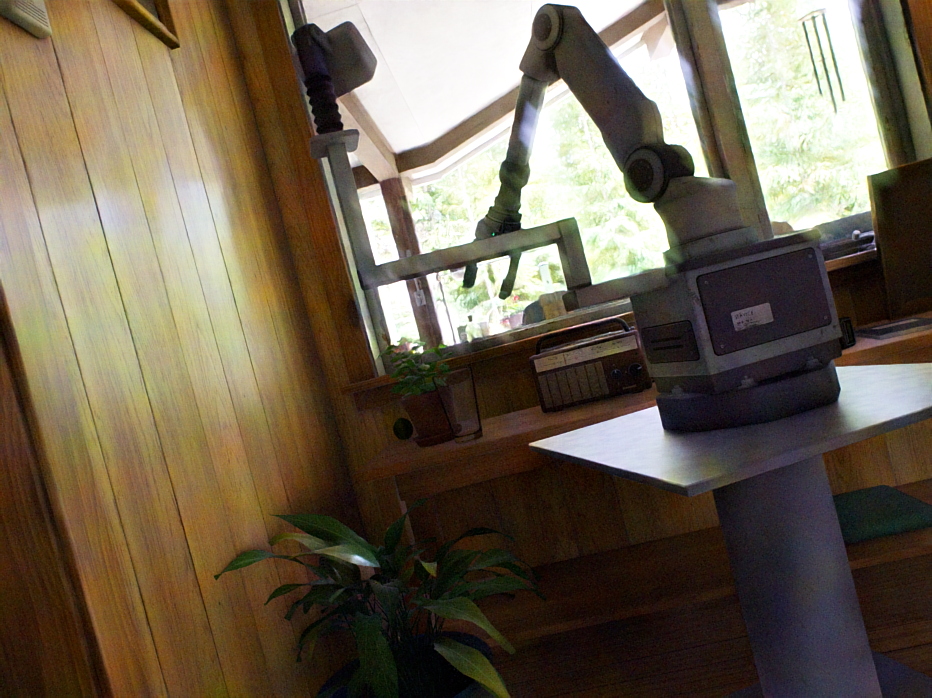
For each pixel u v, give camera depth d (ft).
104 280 3.160
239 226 5.002
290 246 6.055
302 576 4.526
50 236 2.858
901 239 5.159
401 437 5.685
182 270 3.948
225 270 4.554
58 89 3.185
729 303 2.720
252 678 3.559
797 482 2.823
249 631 3.652
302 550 4.631
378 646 3.071
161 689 2.822
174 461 3.352
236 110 5.598
